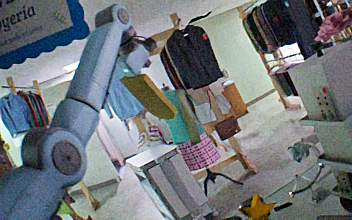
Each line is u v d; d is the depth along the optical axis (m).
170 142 5.491
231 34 6.818
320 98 0.560
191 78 2.864
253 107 6.041
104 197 3.018
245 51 6.794
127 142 5.167
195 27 3.064
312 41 3.507
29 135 0.287
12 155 3.908
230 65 6.558
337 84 0.538
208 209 1.948
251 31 4.419
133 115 2.532
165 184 1.784
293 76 0.635
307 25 3.549
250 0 7.107
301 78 0.609
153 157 1.979
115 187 3.410
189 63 2.934
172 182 1.816
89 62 0.460
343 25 0.913
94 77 0.441
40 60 3.267
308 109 0.619
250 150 3.464
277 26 3.801
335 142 0.558
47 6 0.603
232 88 5.752
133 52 0.617
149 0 3.224
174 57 2.887
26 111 2.087
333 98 0.528
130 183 3.485
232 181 2.474
